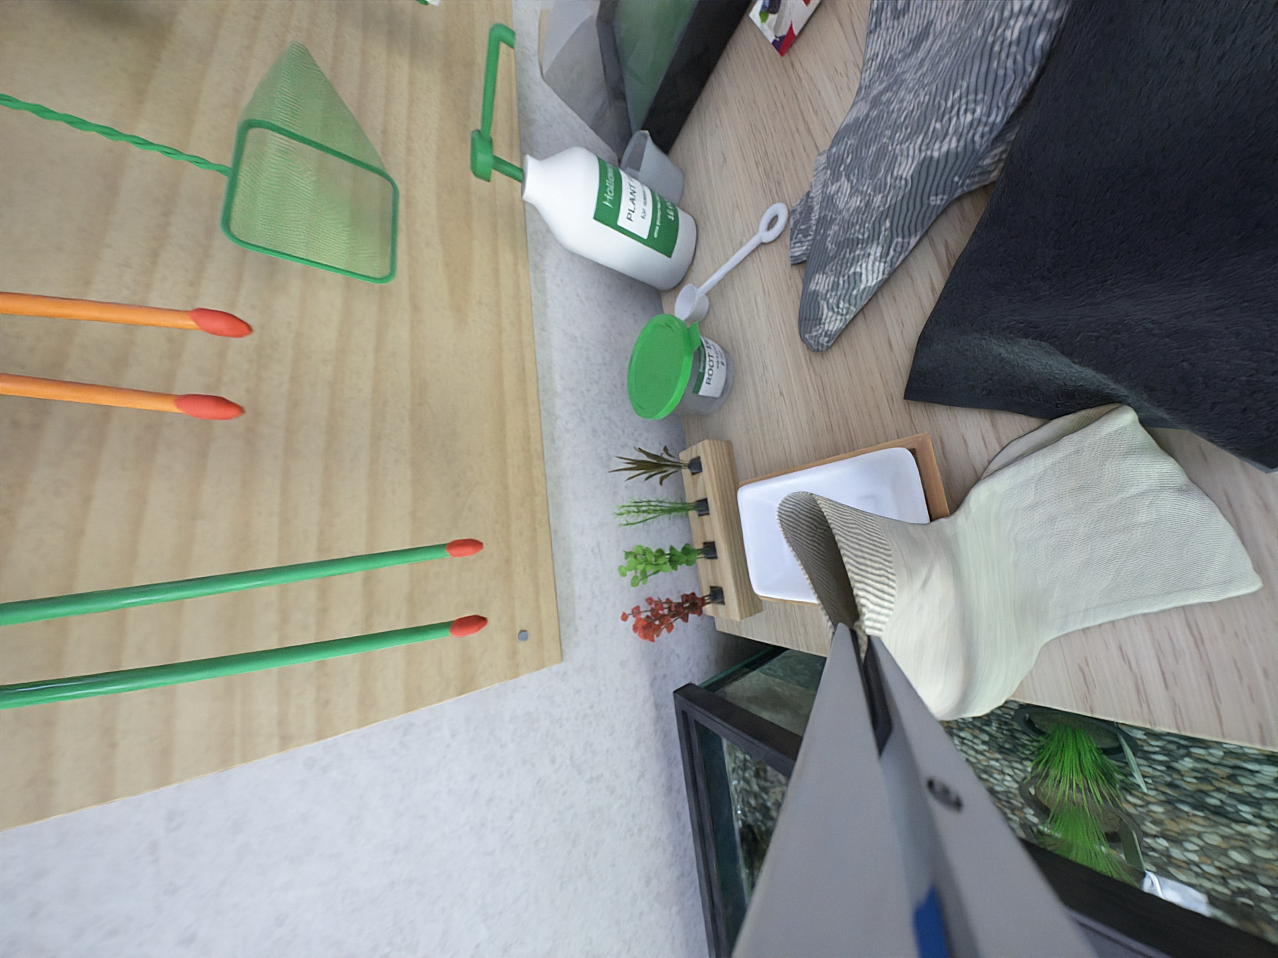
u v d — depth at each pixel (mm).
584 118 419
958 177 141
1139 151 94
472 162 235
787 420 248
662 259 322
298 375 189
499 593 227
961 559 115
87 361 142
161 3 179
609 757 260
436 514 216
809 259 208
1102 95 93
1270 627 90
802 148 226
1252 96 73
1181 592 103
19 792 107
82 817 121
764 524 230
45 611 99
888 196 160
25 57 142
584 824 238
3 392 104
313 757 168
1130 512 111
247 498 166
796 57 225
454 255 261
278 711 156
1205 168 85
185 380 161
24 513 123
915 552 103
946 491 166
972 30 124
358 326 212
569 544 281
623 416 346
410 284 237
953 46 132
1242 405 76
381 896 169
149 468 148
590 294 357
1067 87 99
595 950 221
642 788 269
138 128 165
